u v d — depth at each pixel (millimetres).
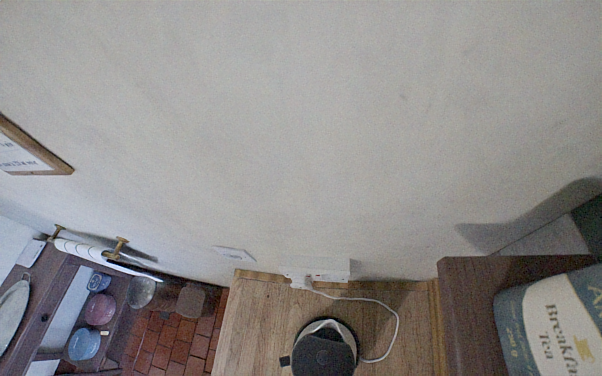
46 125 161
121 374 1102
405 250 352
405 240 313
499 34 80
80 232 668
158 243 542
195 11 87
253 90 128
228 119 150
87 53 102
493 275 171
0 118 145
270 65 113
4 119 149
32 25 83
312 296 584
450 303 165
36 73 111
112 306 1167
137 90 128
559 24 70
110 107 141
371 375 450
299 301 578
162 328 1296
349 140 158
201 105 140
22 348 621
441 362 415
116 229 497
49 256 853
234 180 220
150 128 161
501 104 111
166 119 152
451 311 161
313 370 308
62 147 193
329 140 161
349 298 565
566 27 70
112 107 141
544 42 78
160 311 1266
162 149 185
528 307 117
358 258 410
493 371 127
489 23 78
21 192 366
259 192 235
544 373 96
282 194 234
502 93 105
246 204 263
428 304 534
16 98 131
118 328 1290
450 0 74
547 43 77
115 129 164
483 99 112
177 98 135
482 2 71
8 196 421
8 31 84
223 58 110
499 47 85
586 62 79
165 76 119
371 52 101
